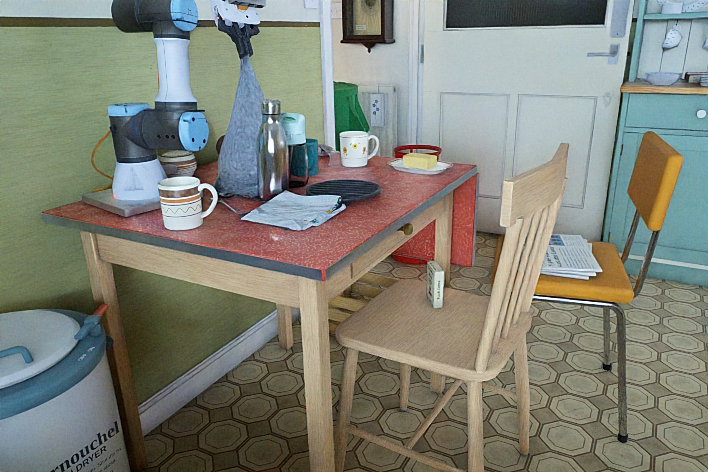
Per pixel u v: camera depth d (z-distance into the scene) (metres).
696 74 2.501
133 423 1.482
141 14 1.165
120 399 1.445
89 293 1.442
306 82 2.161
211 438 1.651
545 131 2.946
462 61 3.024
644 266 1.490
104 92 1.394
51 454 0.928
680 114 2.379
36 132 1.257
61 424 0.932
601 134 2.811
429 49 3.089
